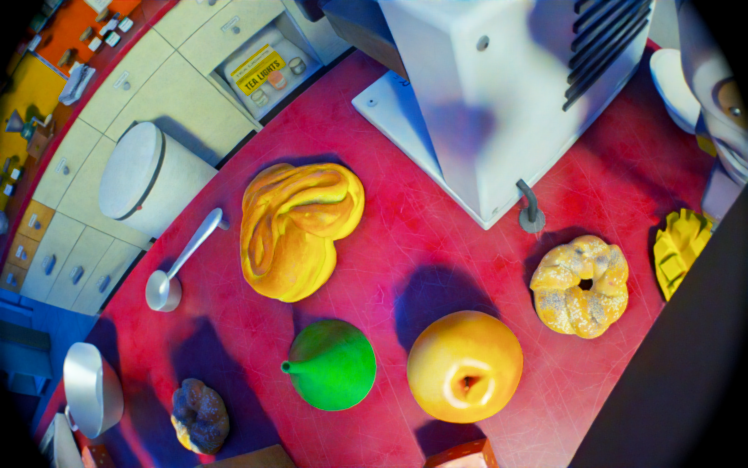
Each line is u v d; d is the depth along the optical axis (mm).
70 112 954
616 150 299
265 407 336
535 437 248
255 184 373
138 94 1121
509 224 318
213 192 453
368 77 428
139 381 403
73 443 403
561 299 260
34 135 904
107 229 1429
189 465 339
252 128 1637
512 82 161
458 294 314
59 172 1053
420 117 361
